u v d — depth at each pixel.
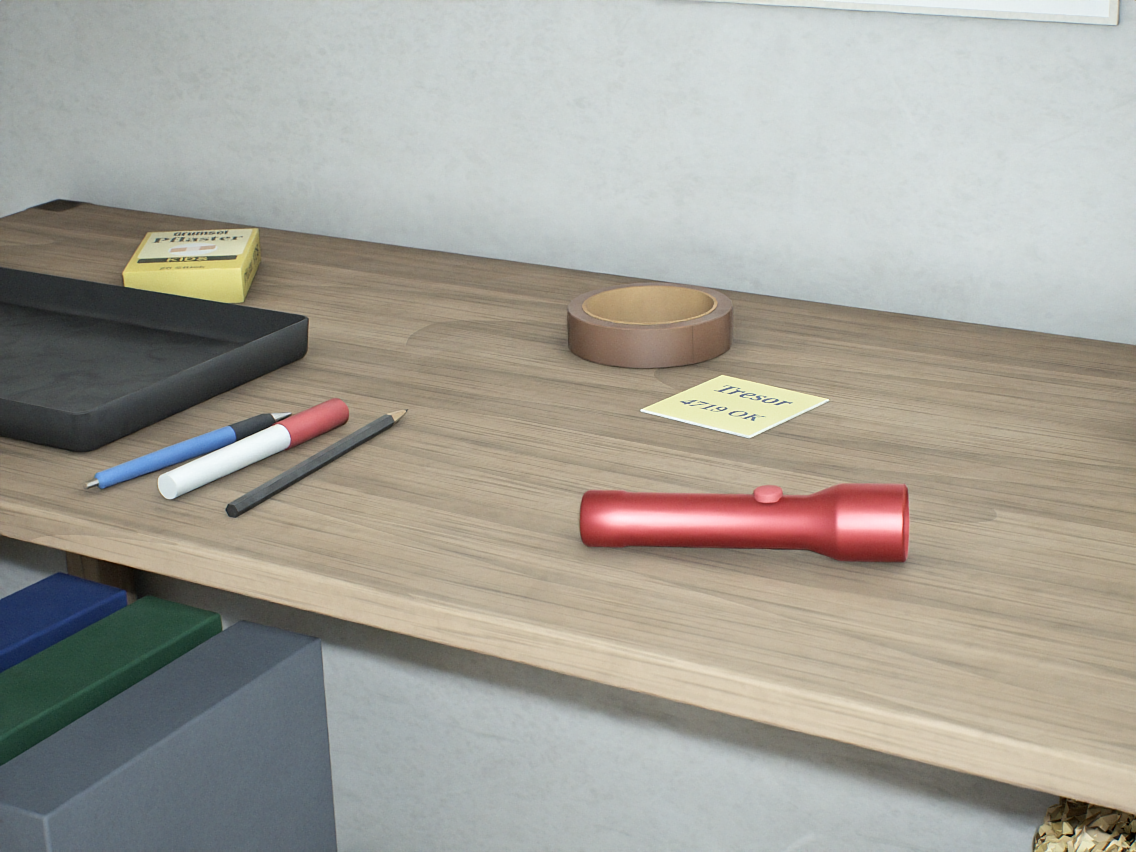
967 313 1.360
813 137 1.379
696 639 0.928
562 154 1.484
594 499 1.016
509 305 1.411
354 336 1.358
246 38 1.601
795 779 1.540
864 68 1.346
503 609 0.963
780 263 1.420
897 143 1.350
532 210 1.512
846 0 1.333
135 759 1.363
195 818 1.424
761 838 1.572
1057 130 1.292
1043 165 1.304
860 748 1.503
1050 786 0.831
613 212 1.477
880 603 0.956
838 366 1.270
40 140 1.747
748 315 1.372
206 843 1.438
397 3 1.519
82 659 1.500
